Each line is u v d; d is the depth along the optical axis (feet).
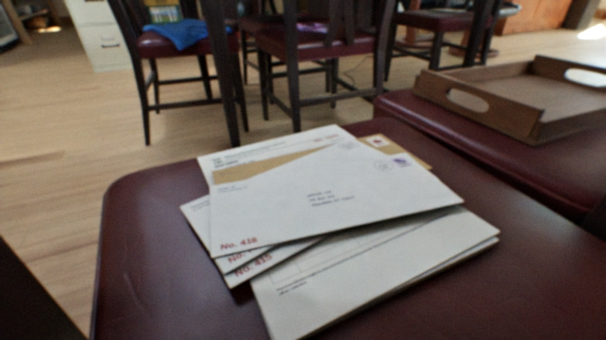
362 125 1.583
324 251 0.822
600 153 1.289
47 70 8.639
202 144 4.648
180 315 0.702
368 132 1.497
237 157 1.284
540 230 0.913
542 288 0.746
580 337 0.651
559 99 1.790
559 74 2.089
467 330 0.662
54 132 5.105
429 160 1.264
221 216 0.917
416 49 10.183
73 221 3.214
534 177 1.224
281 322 0.652
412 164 1.147
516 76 2.208
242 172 1.147
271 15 5.955
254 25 5.504
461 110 1.643
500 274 0.782
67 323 0.913
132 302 0.741
